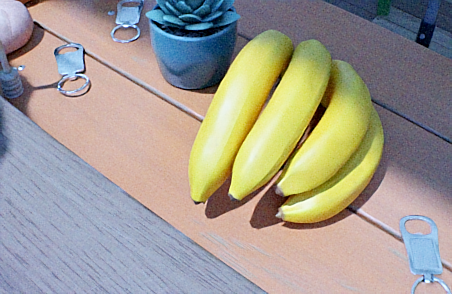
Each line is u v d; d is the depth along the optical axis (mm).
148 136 454
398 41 563
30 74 509
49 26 568
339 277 364
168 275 308
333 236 388
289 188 367
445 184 424
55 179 355
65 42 548
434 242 381
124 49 538
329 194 378
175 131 458
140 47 541
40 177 355
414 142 457
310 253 378
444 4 2443
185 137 454
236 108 370
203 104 483
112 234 326
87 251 317
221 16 457
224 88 378
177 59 458
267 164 350
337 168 372
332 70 429
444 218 400
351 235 389
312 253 378
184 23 446
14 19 517
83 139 449
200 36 466
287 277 364
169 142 449
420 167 437
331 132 367
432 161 442
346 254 378
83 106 478
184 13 448
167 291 300
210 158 367
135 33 558
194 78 478
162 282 304
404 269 369
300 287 359
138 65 520
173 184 418
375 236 388
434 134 469
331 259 375
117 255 316
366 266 371
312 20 584
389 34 572
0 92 490
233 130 368
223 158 368
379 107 487
